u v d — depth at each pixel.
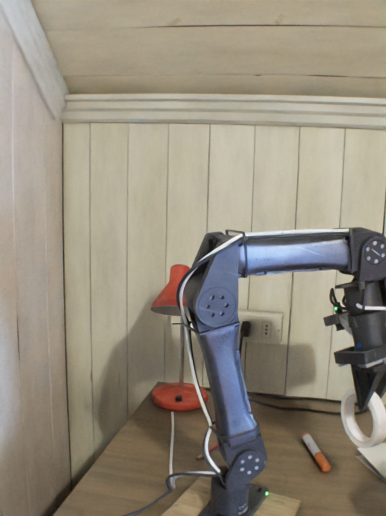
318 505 0.996
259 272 0.857
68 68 1.424
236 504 0.916
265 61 1.310
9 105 1.261
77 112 1.495
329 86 1.339
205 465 1.128
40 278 1.468
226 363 0.868
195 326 0.870
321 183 1.408
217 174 1.460
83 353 1.631
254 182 1.443
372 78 1.295
